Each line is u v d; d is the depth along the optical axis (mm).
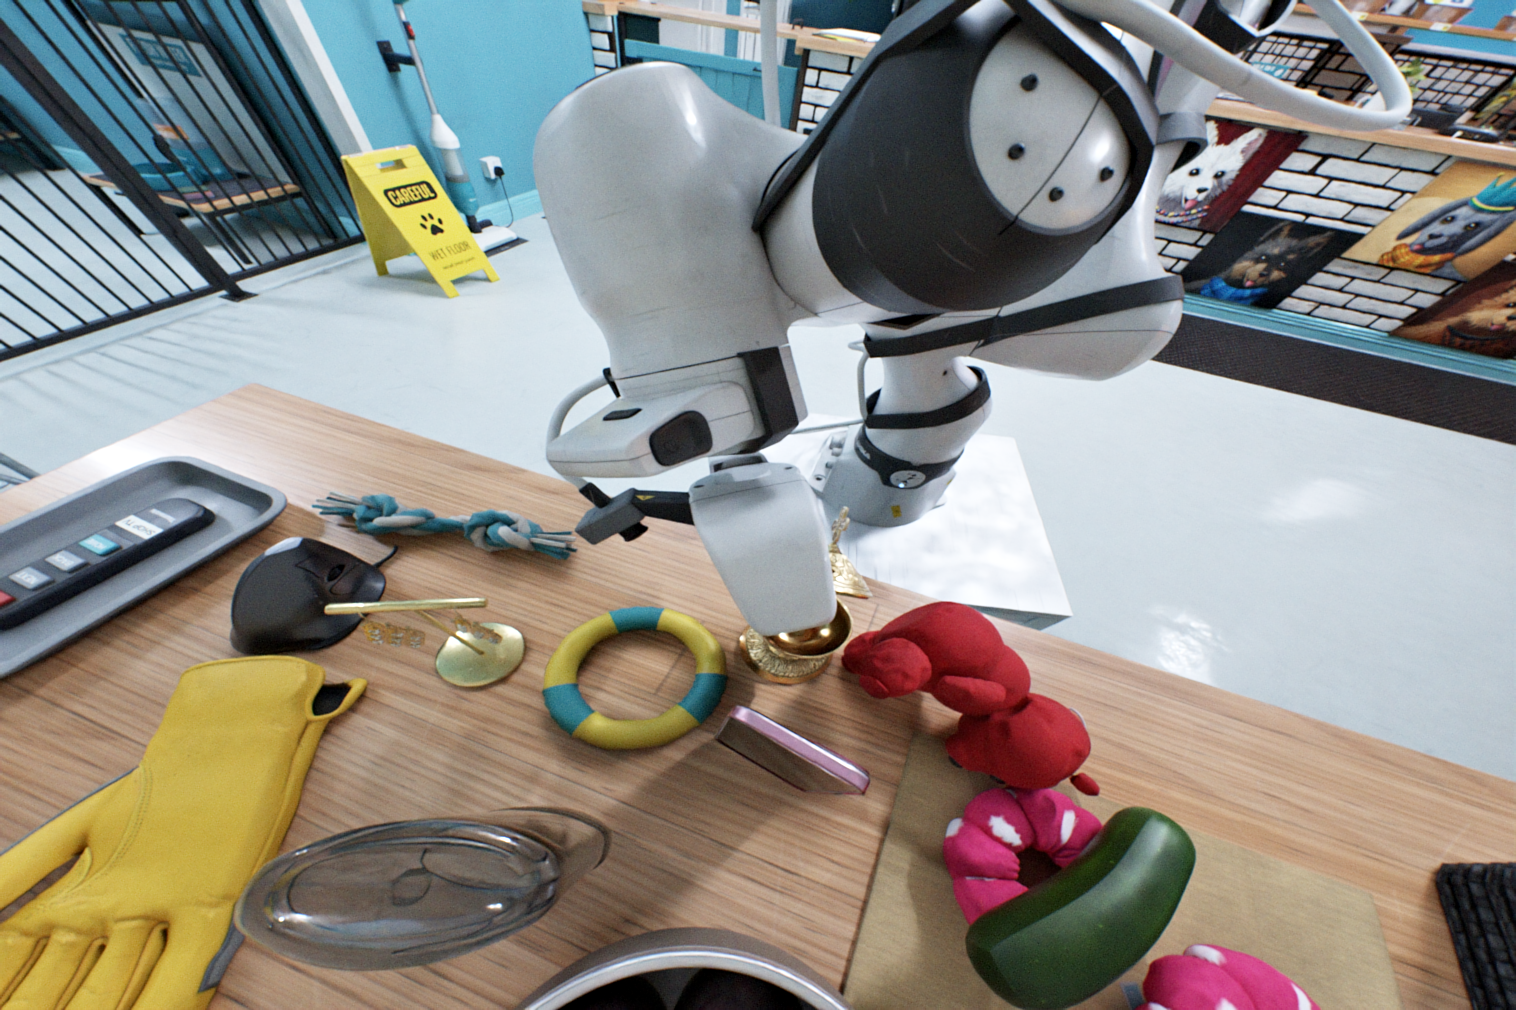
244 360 1712
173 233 1724
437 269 2033
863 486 616
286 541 355
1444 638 1389
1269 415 2098
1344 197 2174
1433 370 2535
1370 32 2873
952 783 348
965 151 135
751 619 212
